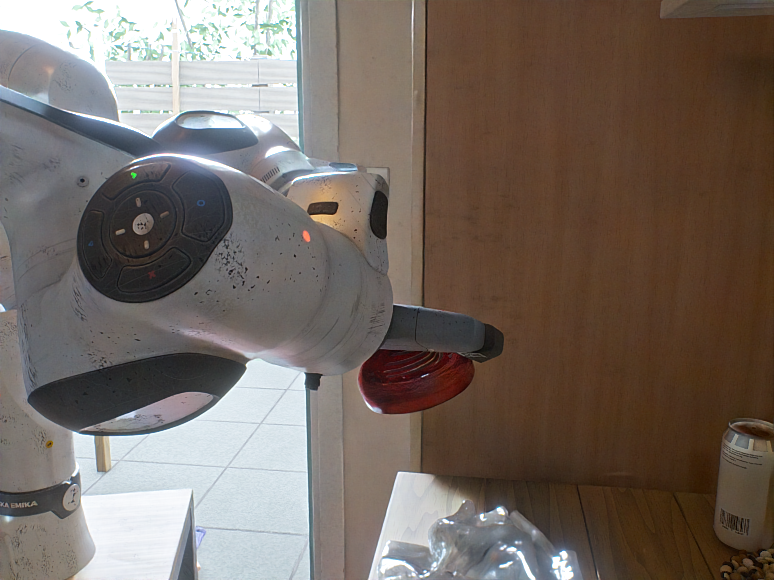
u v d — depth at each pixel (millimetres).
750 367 1003
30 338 373
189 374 362
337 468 1775
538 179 989
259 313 343
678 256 985
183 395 374
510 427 1072
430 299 1047
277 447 3144
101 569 1093
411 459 1107
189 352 359
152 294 310
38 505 1040
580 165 978
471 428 1081
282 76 3907
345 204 456
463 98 981
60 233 384
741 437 856
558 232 1001
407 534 917
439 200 1015
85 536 1113
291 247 348
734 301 987
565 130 971
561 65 954
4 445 1015
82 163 395
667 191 969
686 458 1044
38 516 1046
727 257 976
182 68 3975
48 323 362
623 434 1050
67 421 374
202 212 315
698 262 983
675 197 969
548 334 1034
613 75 948
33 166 383
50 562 1059
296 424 3381
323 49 1564
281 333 367
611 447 1056
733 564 717
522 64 961
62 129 391
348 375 1733
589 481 1072
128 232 319
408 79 1566
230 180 329
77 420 371
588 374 1038
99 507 1266
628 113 955
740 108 935
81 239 326
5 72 894
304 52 1585
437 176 1008
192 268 309
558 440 1066
